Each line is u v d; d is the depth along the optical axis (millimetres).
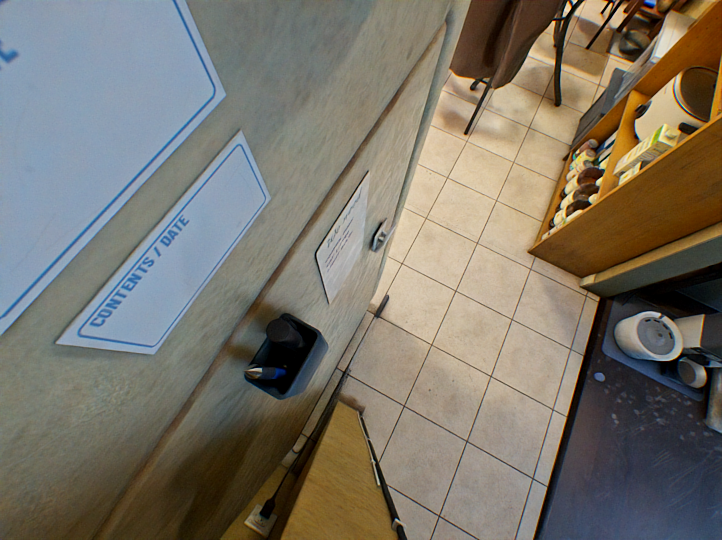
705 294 1482
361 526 271
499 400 1354
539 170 1770
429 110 386
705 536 1227
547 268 1572
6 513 83
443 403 1338
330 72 126
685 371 1412
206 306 125
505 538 1191
